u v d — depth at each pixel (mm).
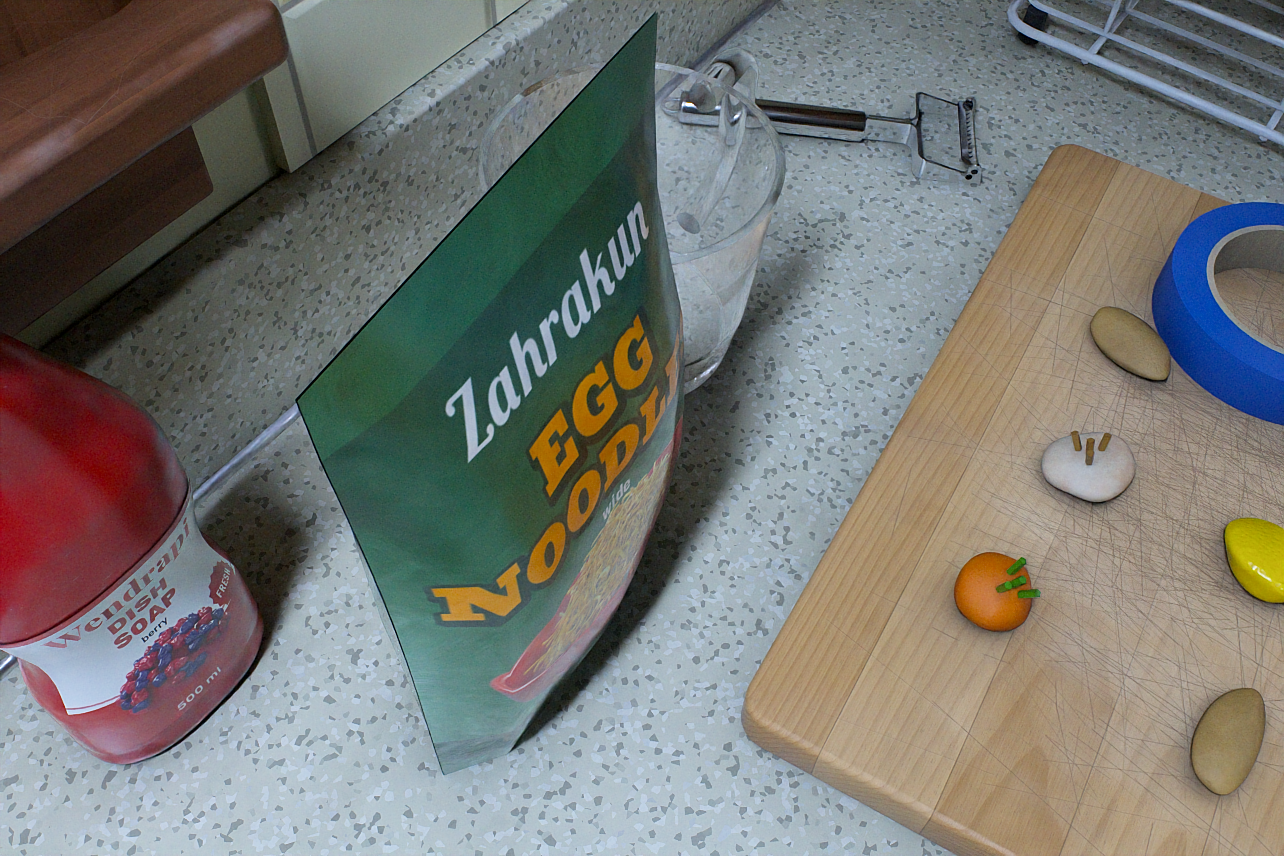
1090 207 562
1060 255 542
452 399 271
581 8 533
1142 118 637
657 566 466
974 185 602
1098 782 394
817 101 639
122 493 326
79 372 319
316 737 421
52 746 416
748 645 446
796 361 529
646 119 321
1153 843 382
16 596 314
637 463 356
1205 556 448
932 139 622
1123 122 635
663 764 418
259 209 439
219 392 460
